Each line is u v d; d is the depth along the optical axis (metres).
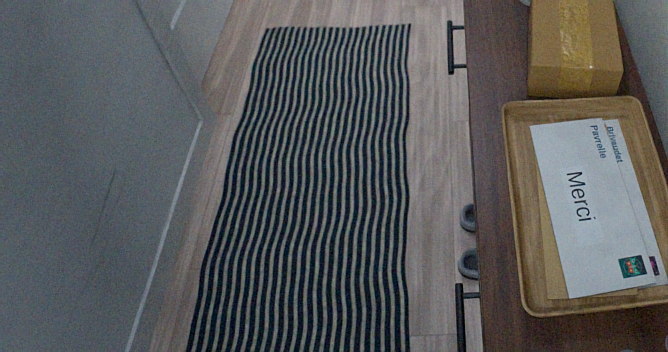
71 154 0.974
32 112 0.874
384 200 1.514
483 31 0.885
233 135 1.652
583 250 0.605
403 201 1.509
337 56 1.923
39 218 0.872
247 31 2.002
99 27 1.093
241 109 1.731
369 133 1.685
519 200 0.658
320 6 2.124
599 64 0.746
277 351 1.183
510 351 0.526
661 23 0.772
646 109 0.776
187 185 1.447
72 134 0.981
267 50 1.922
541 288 0.575
